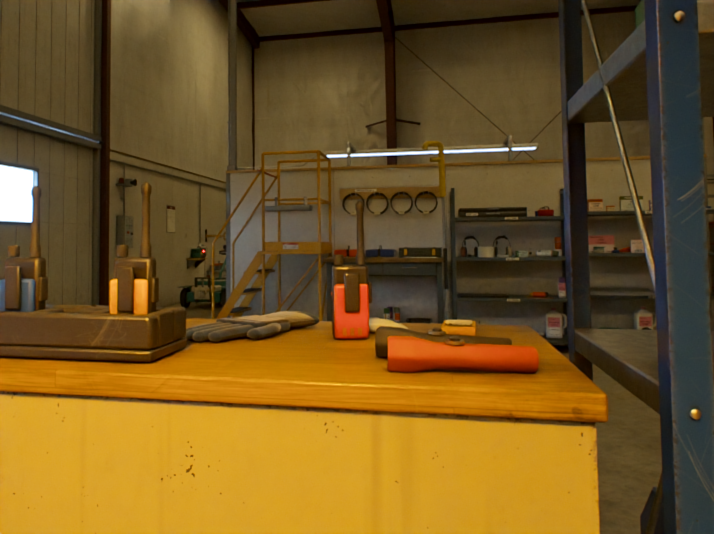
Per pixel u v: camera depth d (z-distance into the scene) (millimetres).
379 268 6178
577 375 710
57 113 7838
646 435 3430
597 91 893
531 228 6508
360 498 683
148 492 738
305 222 7046
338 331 976
